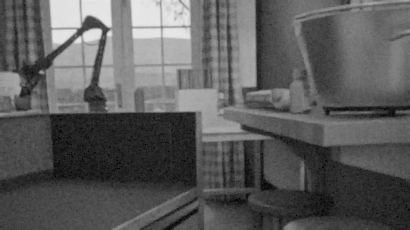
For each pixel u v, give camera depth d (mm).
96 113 1684
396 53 826
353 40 838
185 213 1471
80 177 1749
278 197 1455
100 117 1679
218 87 3979
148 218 1246
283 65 2966
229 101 4173
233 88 4042
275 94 1179
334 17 843
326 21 857
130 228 1161
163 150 1591
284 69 2947
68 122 1739
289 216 1329
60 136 1760
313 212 1327
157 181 1618
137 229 1193
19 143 1626
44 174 1750
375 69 843
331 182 1573
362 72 853
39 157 1721
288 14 2819
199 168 1568
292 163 3071
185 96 2367
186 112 1541
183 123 1550
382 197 1247
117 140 1660
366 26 819
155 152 1604
